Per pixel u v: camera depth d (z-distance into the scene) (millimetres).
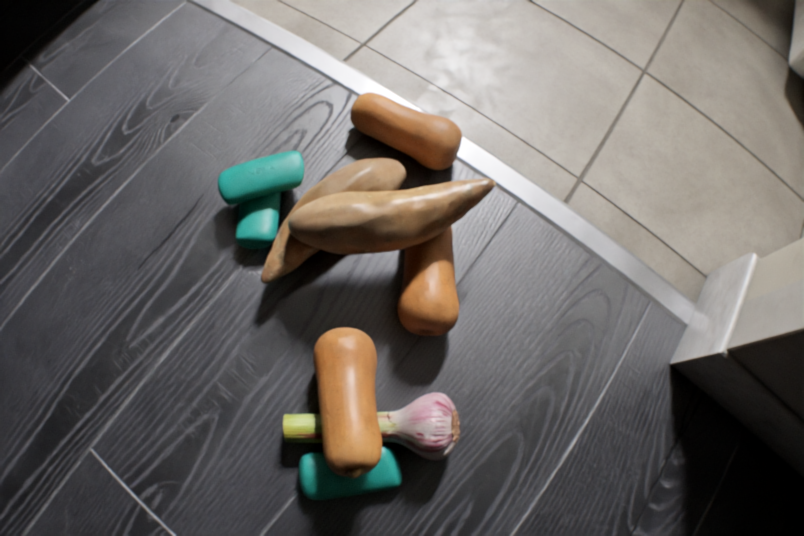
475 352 442
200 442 408
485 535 385
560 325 452
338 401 359
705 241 487
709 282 459
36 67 561
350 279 463
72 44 575
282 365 434
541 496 397
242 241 454
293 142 515
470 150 514
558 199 498
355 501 394
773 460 400
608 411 423
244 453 406
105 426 408
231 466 401
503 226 486
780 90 586
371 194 401
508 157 514
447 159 467
